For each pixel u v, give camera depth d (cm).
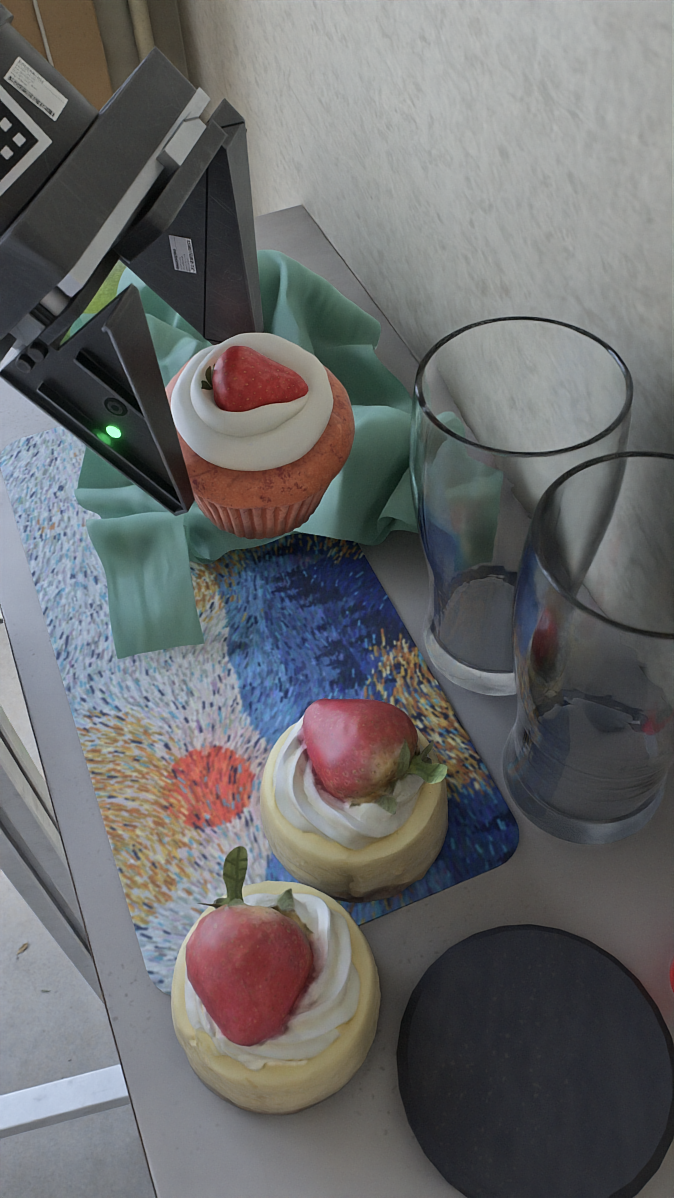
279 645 49.9
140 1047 38.8
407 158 54.6
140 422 34.4
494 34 42.3
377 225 62.1
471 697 47.8
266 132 77.2
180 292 39.5
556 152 40.9
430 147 51.5
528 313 47.7
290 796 39.7
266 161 79.8
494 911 41.4
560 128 40.1
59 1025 131.4
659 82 33.7
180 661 49.6
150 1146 36.7
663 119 34.2
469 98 46.1
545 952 38.8
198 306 39.8
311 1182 35.8
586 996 37.7
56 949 137.6
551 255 44.0
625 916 41.0
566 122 39.5
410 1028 37.3
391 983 39.8
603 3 35.1
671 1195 35.0
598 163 38.5
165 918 41.7
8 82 29.0
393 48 51.7
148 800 45.1
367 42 54.5
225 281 38.4
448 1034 37.1
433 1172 35.8
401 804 39.4
